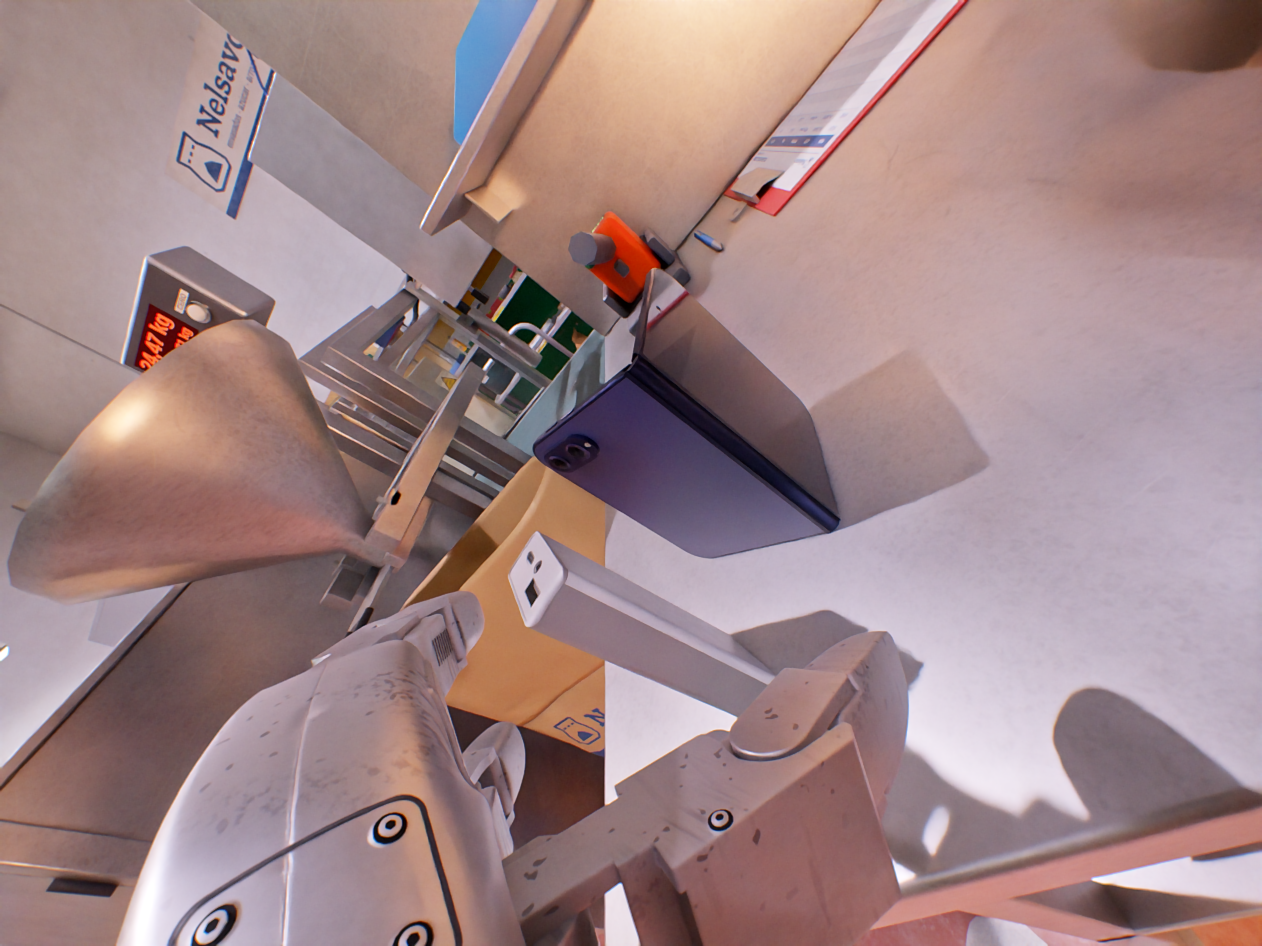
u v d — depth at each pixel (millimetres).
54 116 3032
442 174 610
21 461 4322
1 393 4144
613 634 148
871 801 71
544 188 624
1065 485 146
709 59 554
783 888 63
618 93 568
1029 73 263
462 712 778
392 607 813
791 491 191
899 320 242
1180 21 202
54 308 3738
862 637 106
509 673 590
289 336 3962
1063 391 161
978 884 120
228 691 595
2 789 440
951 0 381
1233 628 106
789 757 71
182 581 427
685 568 275
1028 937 645
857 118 409
